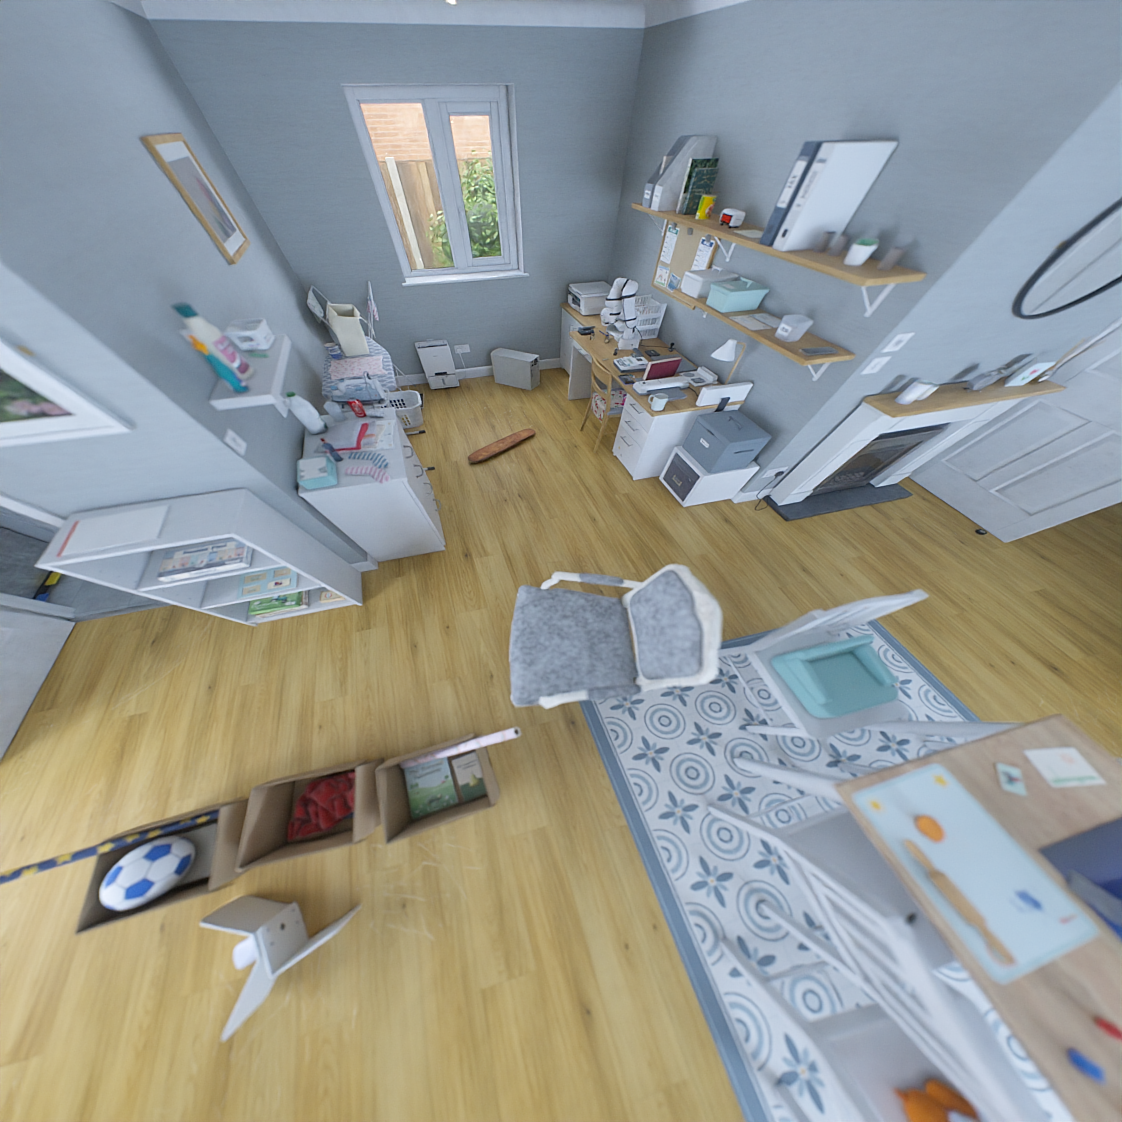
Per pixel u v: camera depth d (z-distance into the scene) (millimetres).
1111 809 916
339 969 1208
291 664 1873
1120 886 825
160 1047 1110
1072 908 803
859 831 1101
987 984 736
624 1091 1054
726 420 2099
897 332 1439
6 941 1255
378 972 1203
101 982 1194
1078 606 2049
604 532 2433
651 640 1252
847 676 1319
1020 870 843
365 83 2005
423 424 3281
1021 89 987
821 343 1647
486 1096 1050
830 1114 1026
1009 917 795
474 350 3580
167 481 1286
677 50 1905
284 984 1188
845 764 1532
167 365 1063
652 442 2387
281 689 1792
